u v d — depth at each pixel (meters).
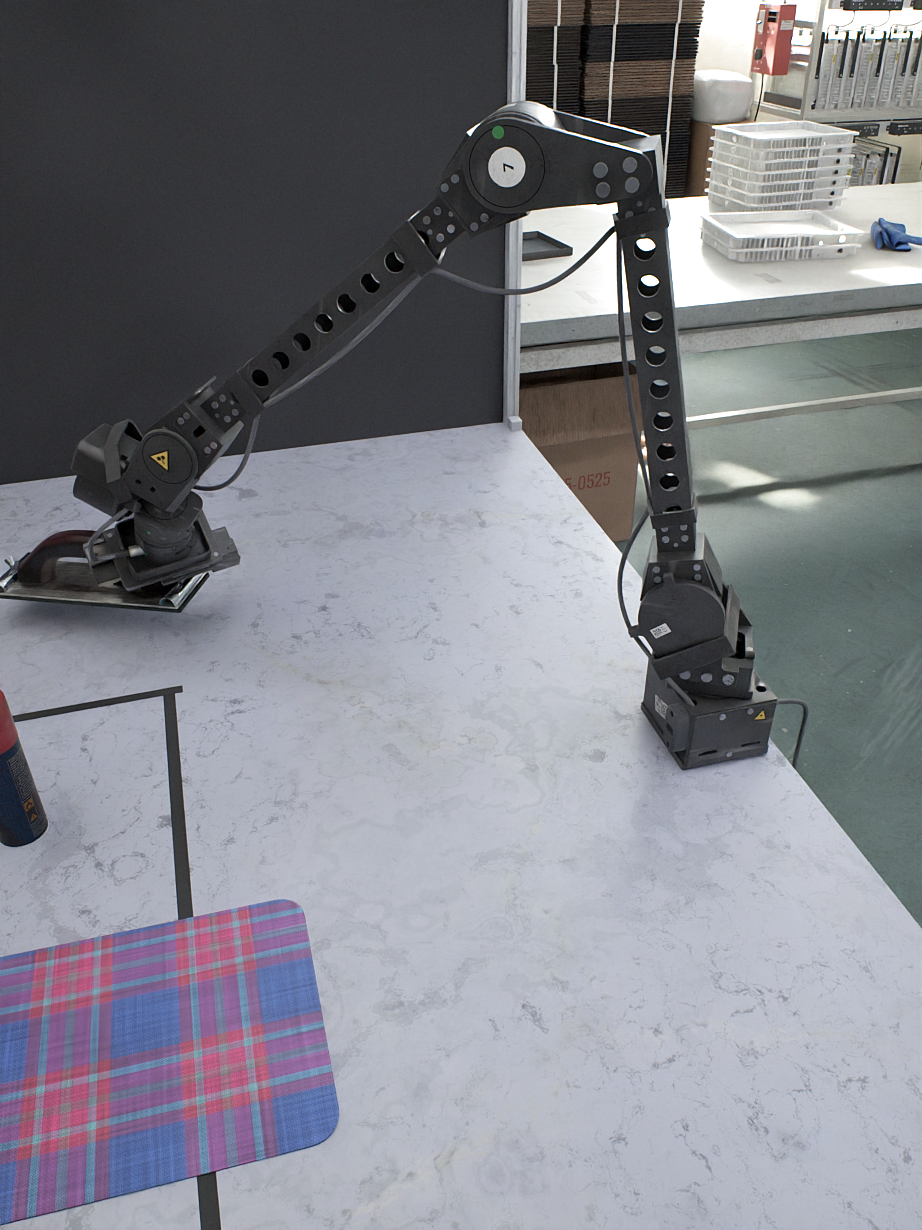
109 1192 0.603
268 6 1.191
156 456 0.879
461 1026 0.698
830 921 0.769
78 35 1.155
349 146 1.302
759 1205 0.594
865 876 0.806
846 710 2.192
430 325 1.466
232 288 1.362
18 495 1.395
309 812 0.875
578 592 1.167
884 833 1.886
